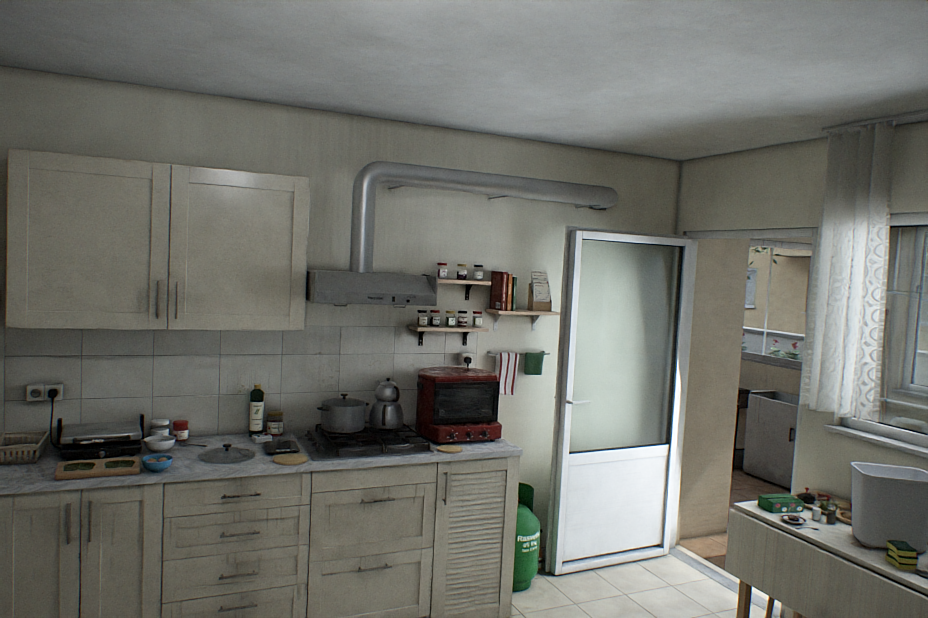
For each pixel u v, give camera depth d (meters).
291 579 3.009
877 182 2.965
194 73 2.866
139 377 3.220
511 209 3.954
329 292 3.082
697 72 2.483
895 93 2.608
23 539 2.579
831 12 1.863
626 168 4.261
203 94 3.235
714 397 4.715
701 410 4.676
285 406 3.512
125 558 2.732
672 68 2.451
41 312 2.749
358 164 3.566
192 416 3.331
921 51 2.129
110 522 2.699
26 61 2.805
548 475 4.206
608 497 4.176
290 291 3.152
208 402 3.356
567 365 3.943
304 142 3.445
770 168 3.771
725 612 3.692
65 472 2.638
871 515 2.735
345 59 2.554
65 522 2.626
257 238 3.078
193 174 2.940
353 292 3.128
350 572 3.128
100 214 2.814
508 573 3.467
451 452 3.272
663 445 4.334
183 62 2.706
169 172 2.900
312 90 3.058
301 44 2.399
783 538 2.927
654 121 3.318
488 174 3.659
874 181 3.217
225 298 3.042
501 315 3.983
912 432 3.082
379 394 3.491
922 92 2.574
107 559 2.705
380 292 3.185
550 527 4.048
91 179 2.790
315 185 3.484
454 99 3.089
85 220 2.793
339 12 2.067
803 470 3.537
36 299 2.745
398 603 3.239
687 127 3.412
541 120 3.432
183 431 3.222
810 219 3.532
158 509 2.761
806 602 2.816
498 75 2.662
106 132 3.082
